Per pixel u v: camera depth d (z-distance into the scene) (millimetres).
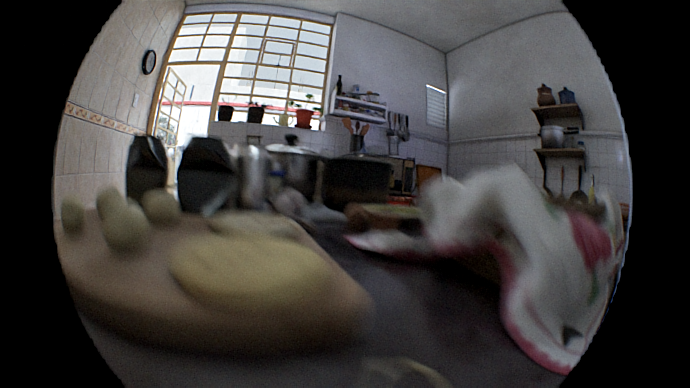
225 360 63
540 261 80
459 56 2168
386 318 110
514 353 64
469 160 2146
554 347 51
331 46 1998
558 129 1018
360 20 1972
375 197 558
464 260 178
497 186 127
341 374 67
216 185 272
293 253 129
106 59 566
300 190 596
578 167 985
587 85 742
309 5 1773
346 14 1914
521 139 1528
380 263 200
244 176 317
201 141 244
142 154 216
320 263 120
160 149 233
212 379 51
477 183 146
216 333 70
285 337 81
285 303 89
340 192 561
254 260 111
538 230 87
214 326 70
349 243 261
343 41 1935
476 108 2028
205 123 4293
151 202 152
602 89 558
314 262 119
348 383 63
